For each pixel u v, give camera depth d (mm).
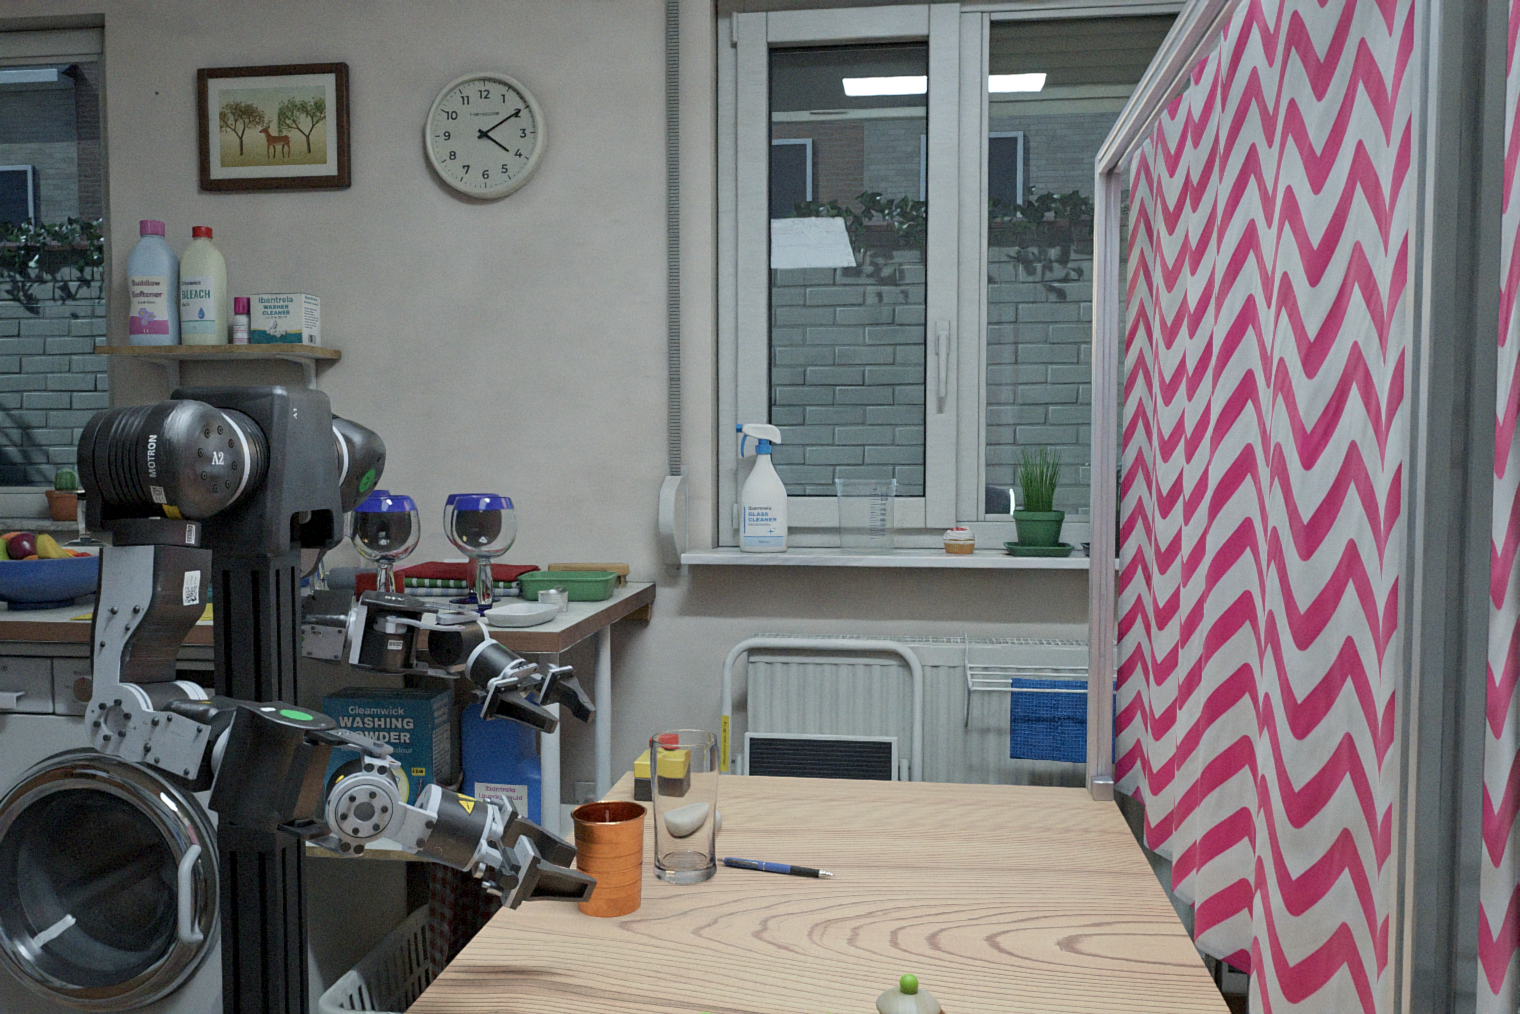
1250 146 1033
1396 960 576
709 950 1115
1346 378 795
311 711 988
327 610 1383
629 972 1068
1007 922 1181
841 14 2433
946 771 2325
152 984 1963
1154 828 1389
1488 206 534
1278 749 892
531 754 2053
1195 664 1218
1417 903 554
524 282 2501
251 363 2589
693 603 2491
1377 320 738
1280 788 885
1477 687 546
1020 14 2416
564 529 2518
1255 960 937
